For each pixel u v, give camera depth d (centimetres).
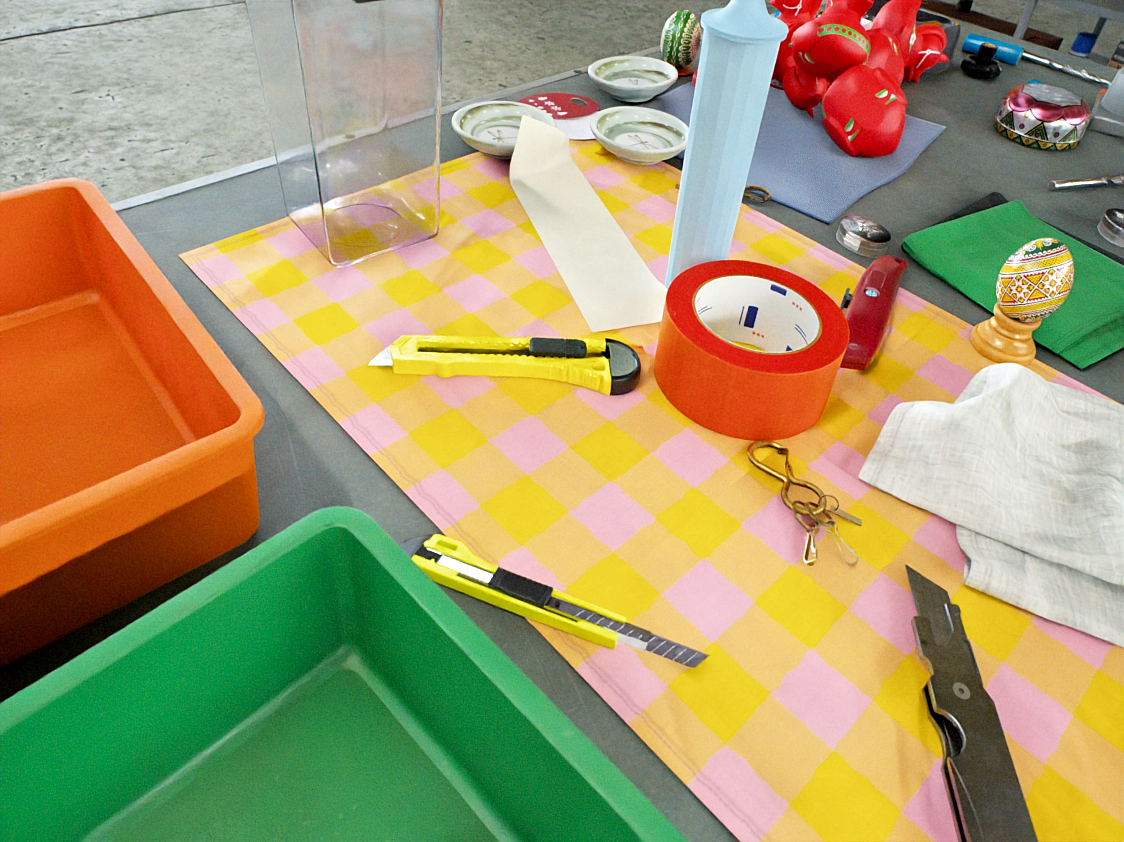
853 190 73.1
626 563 40.6
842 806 32.5
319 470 43.7
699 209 52.0
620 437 47.2
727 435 47.8
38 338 49.0
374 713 33.5
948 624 38.7
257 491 39.0
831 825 31.9
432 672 30.5
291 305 54.1
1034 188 76.9
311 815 30.3
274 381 48.6
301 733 32.6
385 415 47.0
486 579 38.6
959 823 32.0
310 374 49.1
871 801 32.8
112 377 47.0
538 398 49.1
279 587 30.8
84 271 51.4
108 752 28.1
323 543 31.6
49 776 26.7
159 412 45.2
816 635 38.3
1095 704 36.8
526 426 47.2
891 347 55.8
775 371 44.7
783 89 89.3
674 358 47.9
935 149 81.8
